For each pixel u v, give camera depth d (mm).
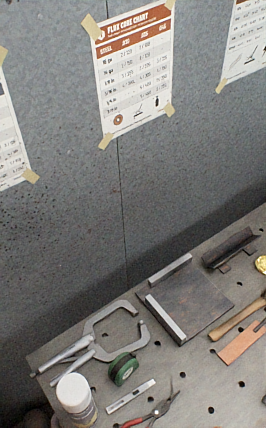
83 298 1374
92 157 962
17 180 868
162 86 949
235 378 940
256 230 1231
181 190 1306
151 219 1309
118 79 857
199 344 1000
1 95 720
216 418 885
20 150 822
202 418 886
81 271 1257
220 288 1103
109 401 921
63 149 891
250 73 1125
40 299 1219
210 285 1100
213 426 874
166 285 1108
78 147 914
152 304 1035
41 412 1613
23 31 672
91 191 1039
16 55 691
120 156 1020
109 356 977
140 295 1091
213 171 1352
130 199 1167
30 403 1673
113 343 1014
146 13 793
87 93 832
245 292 1090
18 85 728
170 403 901
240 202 1647
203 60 977
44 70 740
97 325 1050
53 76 759
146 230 1335
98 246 1224
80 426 855
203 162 1277
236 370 952
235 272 1134
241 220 1262
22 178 872
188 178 1284
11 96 734
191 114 1084
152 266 1537
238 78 1106
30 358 1000
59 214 1022
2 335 1220
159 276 1091
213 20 913
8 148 801
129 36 804
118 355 935
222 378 941
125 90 888
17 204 913
